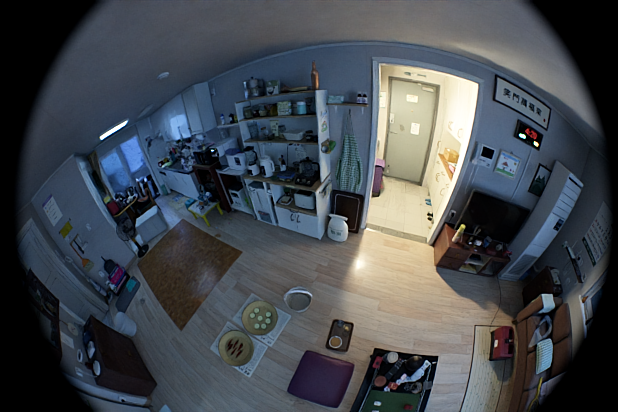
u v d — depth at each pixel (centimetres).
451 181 169.7
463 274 160.2
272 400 85.0
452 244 149.6
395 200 289.9
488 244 131.2
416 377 72.1
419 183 325.9
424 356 85.2
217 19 39.3
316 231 222.6
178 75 103.8
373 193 310.4
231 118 207.7
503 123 82.3
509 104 67.2
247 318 151.6
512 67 34.4
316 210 210.9
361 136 168.7
